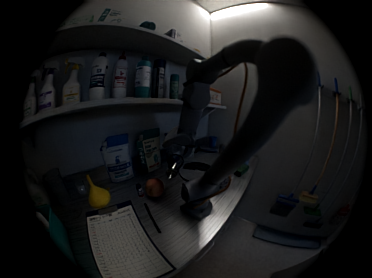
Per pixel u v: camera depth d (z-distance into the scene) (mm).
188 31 545
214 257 477
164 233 213
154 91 430
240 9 378
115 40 211
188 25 516
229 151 151
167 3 277
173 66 580
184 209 298
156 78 411
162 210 302
